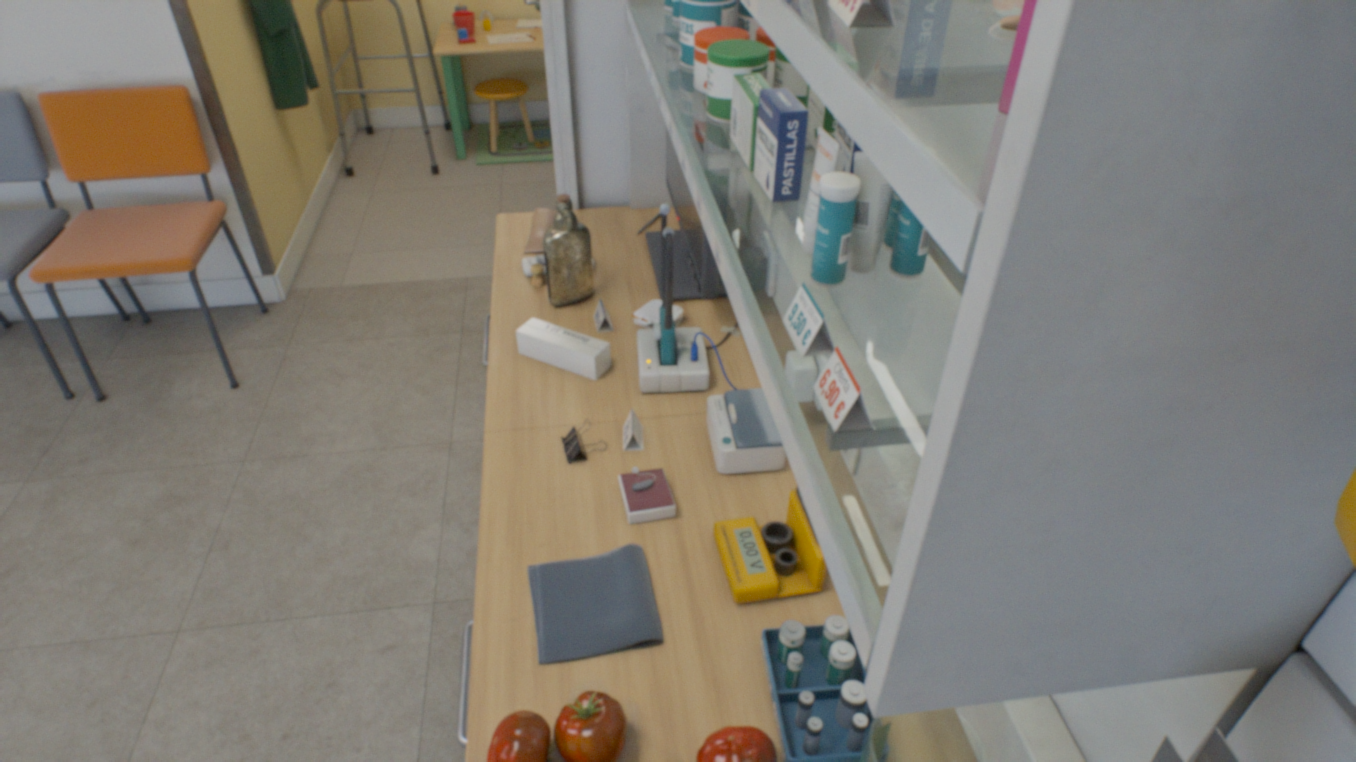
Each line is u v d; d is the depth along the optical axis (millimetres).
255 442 2536
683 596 976
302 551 2197
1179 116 251
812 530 959
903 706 442
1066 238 273
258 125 3079
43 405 2677
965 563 373
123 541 2225
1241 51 241
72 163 2615
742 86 929
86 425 2599
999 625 407
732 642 926
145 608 2055
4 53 2541
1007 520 358
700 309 1462
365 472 2432
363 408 2663
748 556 984
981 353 298
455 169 4125
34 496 2357
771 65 1119
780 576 986
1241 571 407
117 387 2750
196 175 2843
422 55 4262
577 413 1239
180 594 2088
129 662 1935
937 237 325
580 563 1008
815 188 747
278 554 2190
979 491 344
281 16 3091
